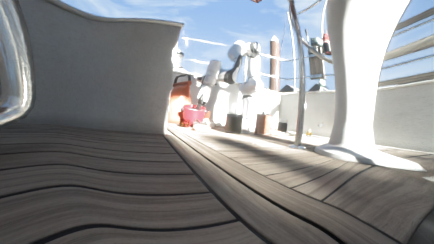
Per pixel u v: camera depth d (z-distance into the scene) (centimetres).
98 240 5.7
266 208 12.4
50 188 8.9
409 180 18.8
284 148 46.7
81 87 42.2
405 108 70.1
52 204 7.6
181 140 47.2
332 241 6.8
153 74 53.4
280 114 180.7
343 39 33.0
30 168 11.5
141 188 13.9
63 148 17.9
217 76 109.8
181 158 27.1
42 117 36.9
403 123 70.0
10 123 15.4
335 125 39.4
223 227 9.6
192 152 32.0
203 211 11.6
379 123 76.4
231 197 14.5
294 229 8.5
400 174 21.0
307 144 60.4
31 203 7.7
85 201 8.4
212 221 10.3
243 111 129.9
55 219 6.7
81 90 42.3
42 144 18.1
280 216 10.8
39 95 36.3
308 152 41.6
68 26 37.7
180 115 112.6
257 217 10.9
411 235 8.7
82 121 43.6
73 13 37.8
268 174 22.2
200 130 75.1
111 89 47.8
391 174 20.2
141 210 10.2
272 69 562.3
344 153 30.8
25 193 8.5
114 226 7.1
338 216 9.0
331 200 11.8
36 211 7.2
